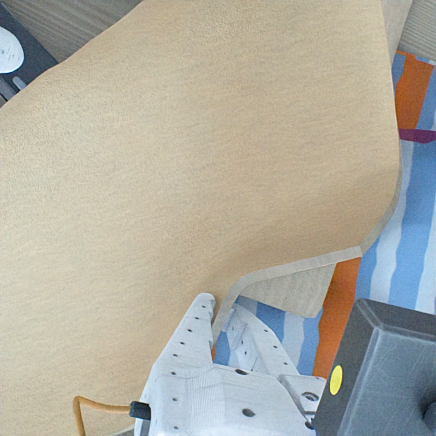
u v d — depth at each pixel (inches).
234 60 16.72
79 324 17.24
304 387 13.22
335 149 17.35
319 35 16.93
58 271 16.85
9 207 16.02
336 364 11.27
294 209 17.19
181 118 16.75
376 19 17.04
